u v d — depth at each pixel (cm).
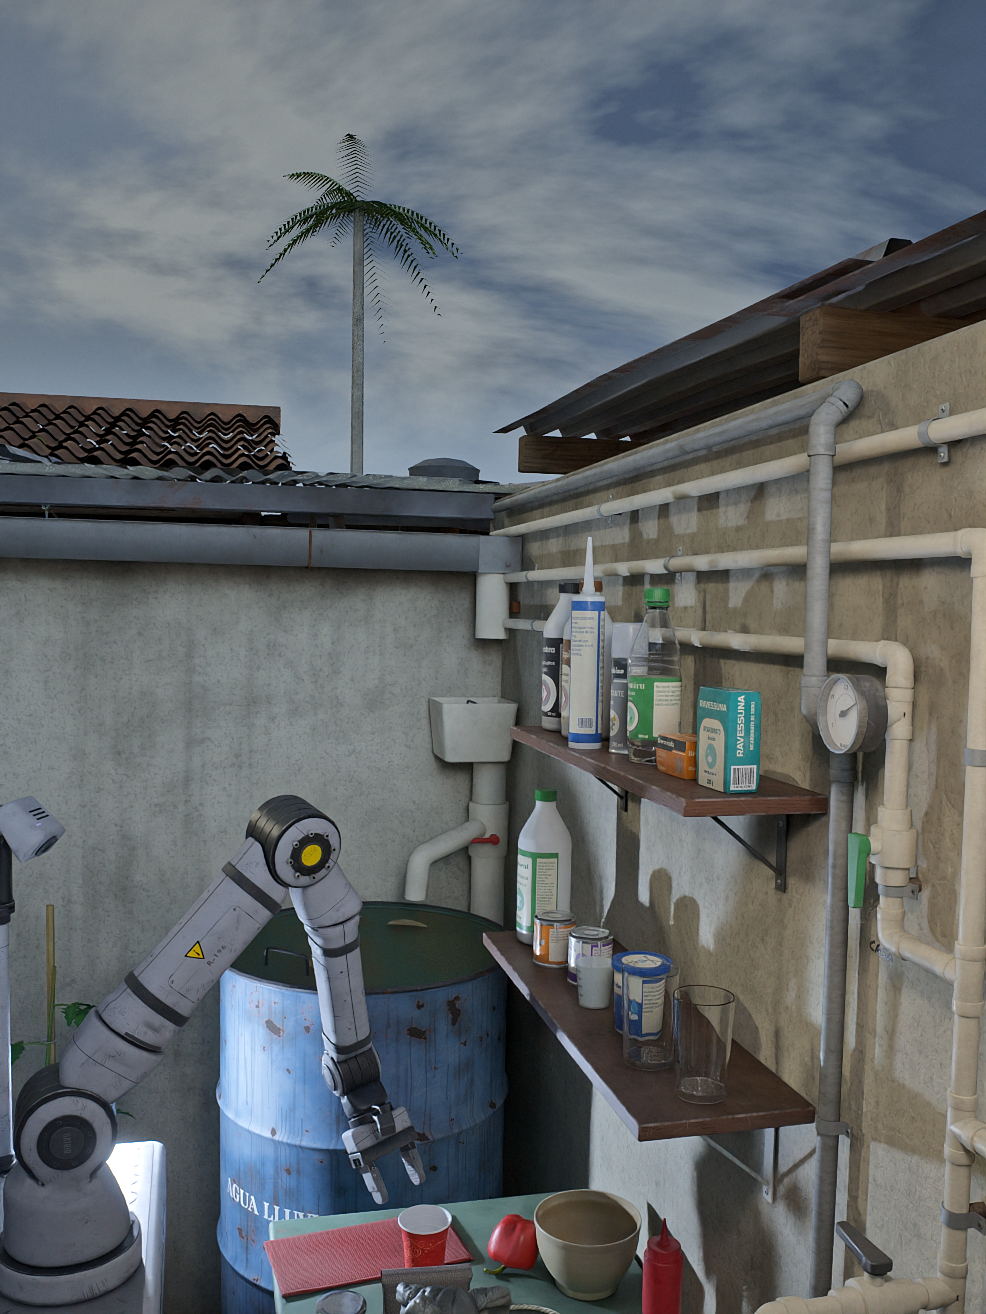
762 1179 134.8
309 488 265.4
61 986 248.1
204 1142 257.2
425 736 264.6
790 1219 130.5
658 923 171.4
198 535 233.7
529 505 244.9
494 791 253.4
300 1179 201.7
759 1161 138.3
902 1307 93.4
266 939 227.2
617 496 190.6
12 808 167.7
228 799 254.7
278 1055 202.3
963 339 101.2
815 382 127.9
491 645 267.3
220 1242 218.4
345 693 259.7
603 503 188.6
